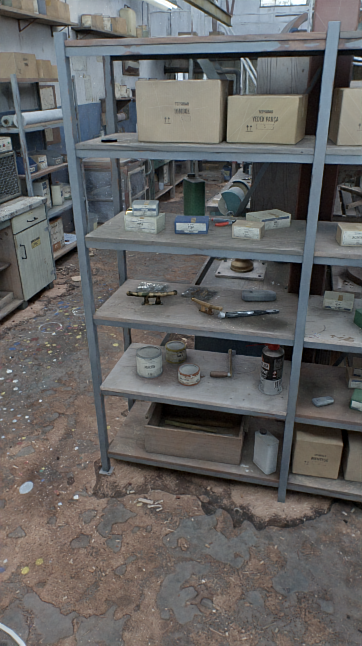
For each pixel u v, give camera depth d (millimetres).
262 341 1893
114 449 2374
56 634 1717
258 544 2042
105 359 3421
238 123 1658
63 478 2394
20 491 2321
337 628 1725
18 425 2770
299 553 2001
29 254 4084
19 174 4486
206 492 2303
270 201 2257
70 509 2220
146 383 2211
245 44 1464
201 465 2269
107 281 4766
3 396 3029
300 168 2004
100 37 6586
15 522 2157
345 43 1401
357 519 2153
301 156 1563
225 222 1987
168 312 2047
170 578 1906
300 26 13537
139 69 8123
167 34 9378
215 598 1830
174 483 2357
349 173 2170
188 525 2133
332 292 2093
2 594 1853
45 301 4338
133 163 6038
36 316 4062
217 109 1631
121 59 1956
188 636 1706
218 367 2328
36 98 5183
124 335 2519
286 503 2219
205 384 2199
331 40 1400
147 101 1679
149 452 2348
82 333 3781
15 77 4040
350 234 1714
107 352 3510
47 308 4208
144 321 1984
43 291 4515
